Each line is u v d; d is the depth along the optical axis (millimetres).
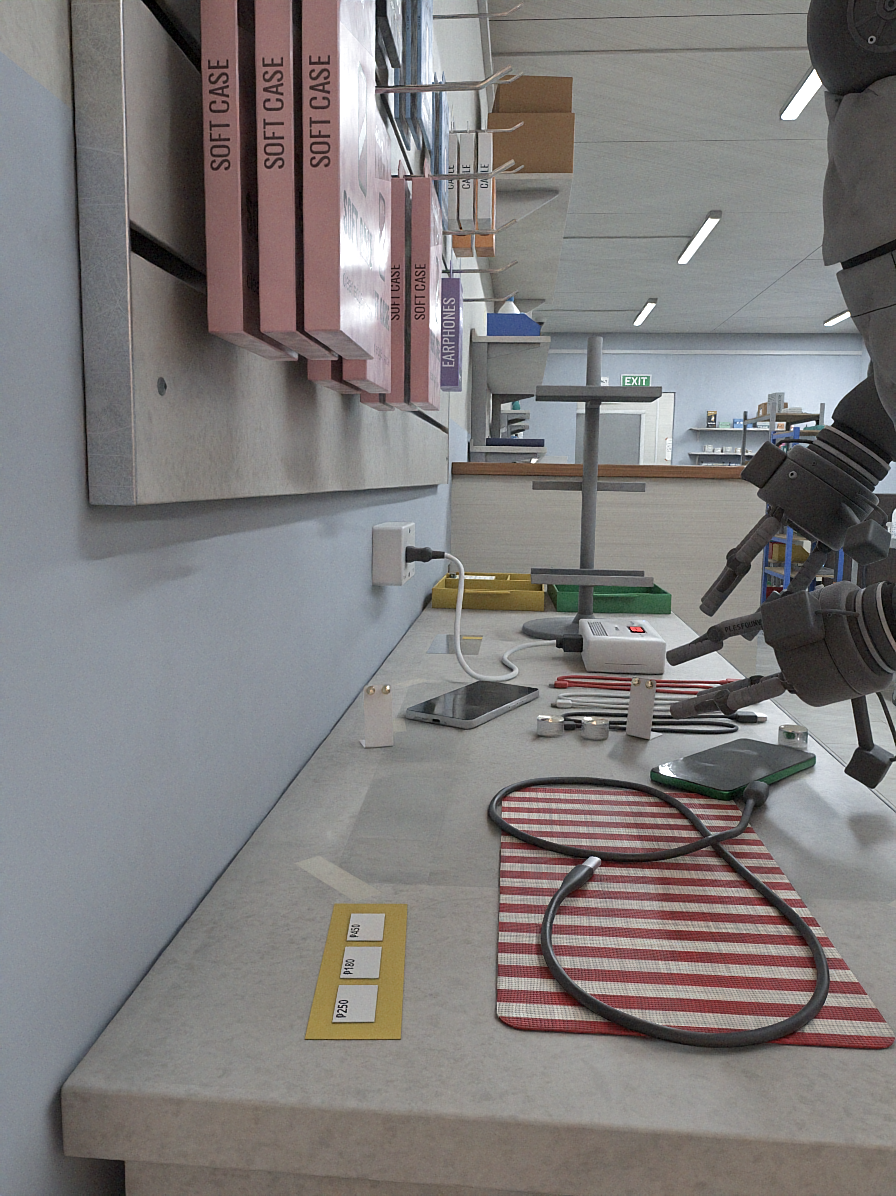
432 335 771
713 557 2166
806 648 635
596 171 4824
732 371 10044
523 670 1103
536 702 946
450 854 561
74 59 340
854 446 717
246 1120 339
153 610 431
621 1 3107
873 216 502
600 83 3753
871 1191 323
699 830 594
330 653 838
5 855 311
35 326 322
